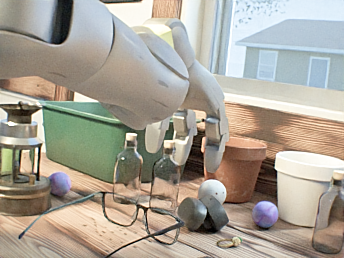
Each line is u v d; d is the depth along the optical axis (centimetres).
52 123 91.0
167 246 56.2
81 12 30.6
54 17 29.3
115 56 34.1
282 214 70.4
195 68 63.5
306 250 58.8
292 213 68.8
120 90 36.8
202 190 72.3
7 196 59.5
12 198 59.7
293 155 75.5
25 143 60.8
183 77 44.0
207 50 106.3
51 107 89.0
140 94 38.6
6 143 60.1
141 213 67.7
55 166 89.9
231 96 94.8
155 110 41.8
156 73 39.1
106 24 33.0
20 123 61.3
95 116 80.1
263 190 86.5
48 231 56.4
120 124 78.2
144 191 79.3
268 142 85.7
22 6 26.6
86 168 85.2
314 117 79.6
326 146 78.0
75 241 54.3
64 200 69.5
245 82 99.0
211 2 105.1
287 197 69.0
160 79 39.8
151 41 43.8
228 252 56.2
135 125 44.6
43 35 27.8
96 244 54.3
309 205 67.5
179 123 71.4
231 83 101.7
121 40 34.3
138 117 43.8
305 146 80.9
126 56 35.1
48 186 63.6
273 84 94.1
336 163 72.7
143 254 53.0
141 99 39.3
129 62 35.5
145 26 59.3
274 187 84.8
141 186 82.3
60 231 56.9
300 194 67.5
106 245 54.4
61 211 64.4
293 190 68.0
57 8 30.4
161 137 62.7
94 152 82.9
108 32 33.0
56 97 138.3
